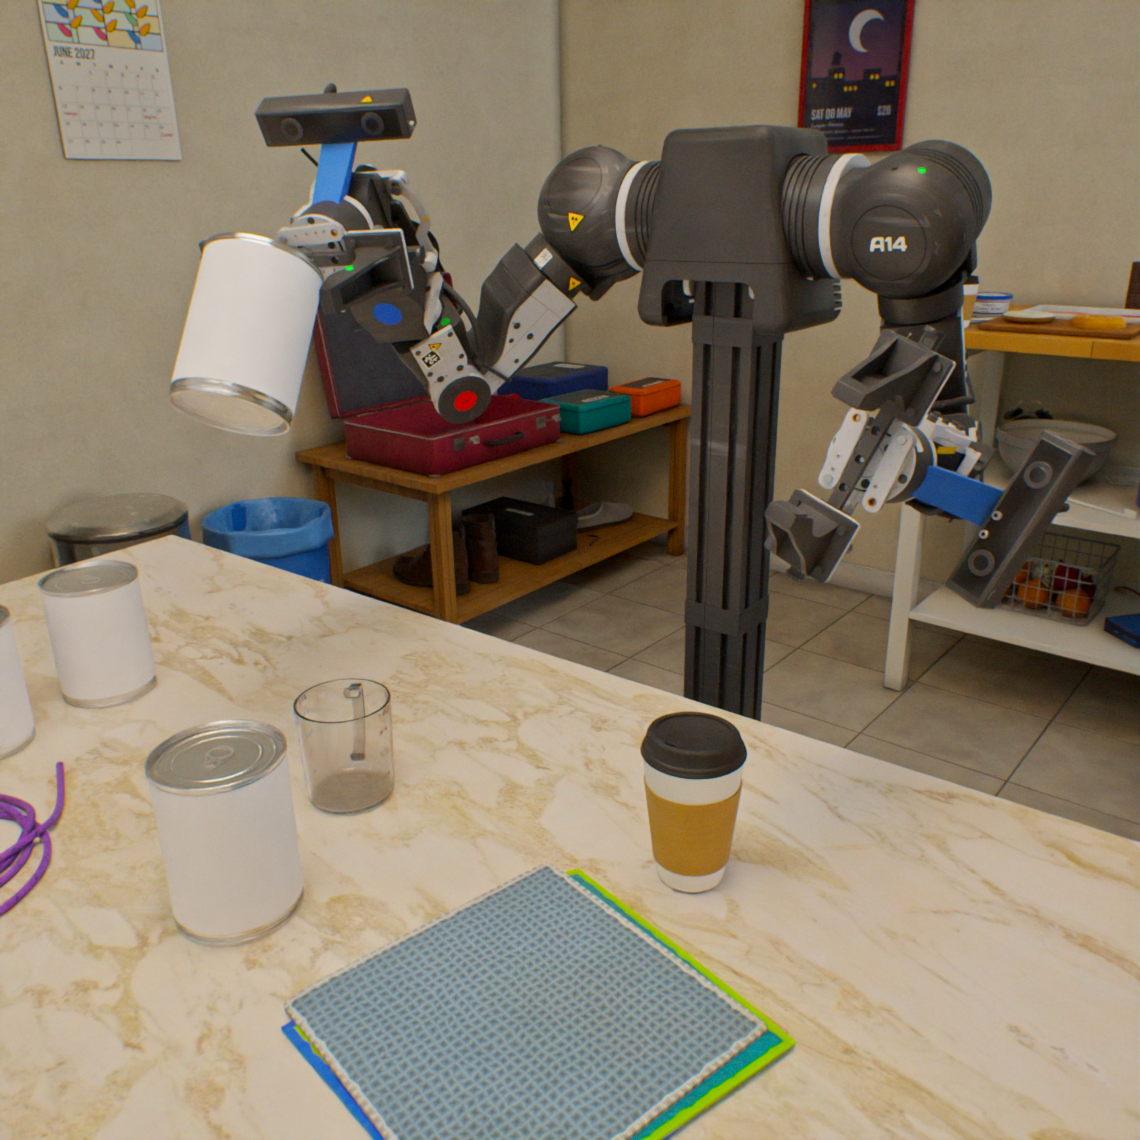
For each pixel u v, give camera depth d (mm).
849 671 2658
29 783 782
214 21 2422
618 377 3562
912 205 747
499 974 572
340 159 811
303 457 2812
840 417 3073
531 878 652
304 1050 530
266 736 630
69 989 578
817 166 815
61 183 2233
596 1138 472
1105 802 2079
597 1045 524
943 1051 527
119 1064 527
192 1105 503
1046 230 2573
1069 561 2766
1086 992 564
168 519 2253
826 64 2798
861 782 767
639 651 2793
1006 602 2513
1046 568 2489
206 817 576
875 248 783
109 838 713
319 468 2829
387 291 761
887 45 2684
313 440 2904
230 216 2560
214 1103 504
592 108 3321
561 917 617
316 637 1032
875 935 610
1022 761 2234
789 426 3191
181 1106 502
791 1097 502
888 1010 554
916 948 599
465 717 870
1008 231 2630
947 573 2996
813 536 606
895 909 631
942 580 3012
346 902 645
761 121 2969
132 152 2331
